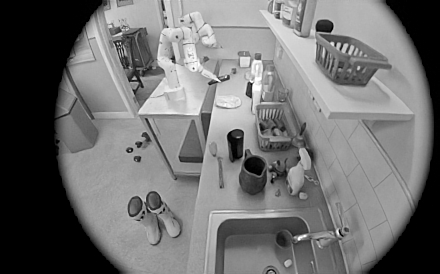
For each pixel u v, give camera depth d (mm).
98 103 2265
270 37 1760
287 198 750
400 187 367
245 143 986
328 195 734
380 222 420
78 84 2011
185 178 1781
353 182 565
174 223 1369
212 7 1538
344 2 584
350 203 573
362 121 528
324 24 586
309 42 686
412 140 348
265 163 679
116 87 2103
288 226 771
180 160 1734
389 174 409
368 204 481
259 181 663
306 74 451
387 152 430
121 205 1516
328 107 341
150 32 3331
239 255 763
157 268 1162
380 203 431
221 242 725
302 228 703
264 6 1545
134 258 1190
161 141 2153
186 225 1435
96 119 2436
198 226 652
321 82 420
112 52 1873
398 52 374
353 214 550
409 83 351
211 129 1065
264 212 700
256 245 799
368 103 359
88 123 2003
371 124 492
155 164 1893
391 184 399
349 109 339
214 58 1827
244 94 1376
